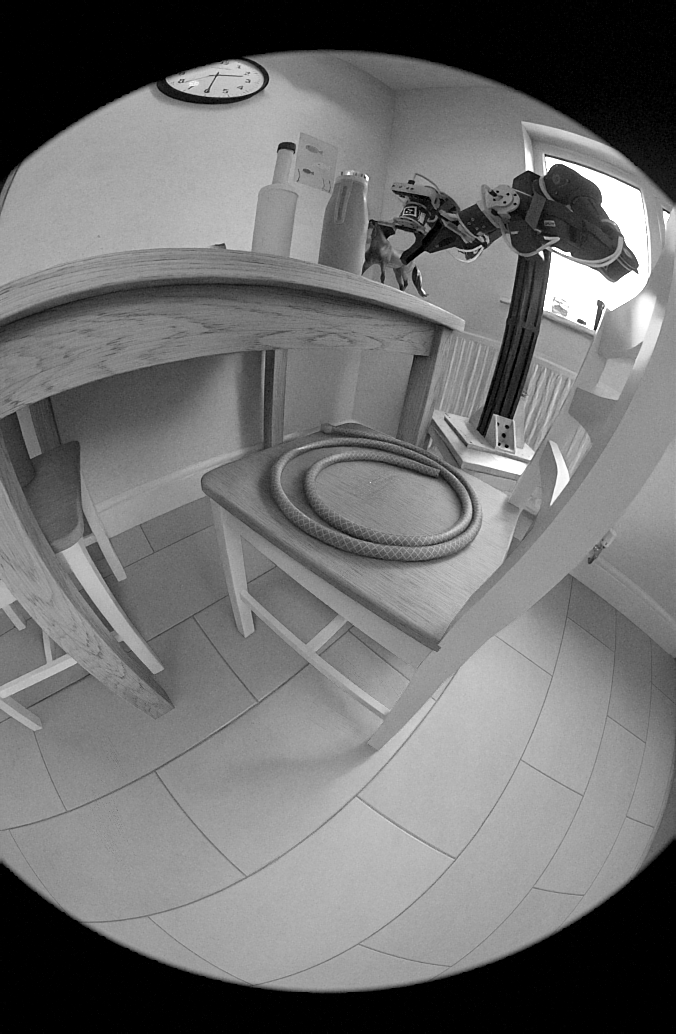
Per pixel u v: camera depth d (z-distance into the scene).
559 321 0.635
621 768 0.297
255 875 0.235
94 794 0.274
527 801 0.339
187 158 0.276
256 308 0.258
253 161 0.397
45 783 0.224
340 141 0.434
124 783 0.328
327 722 0.539
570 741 0.441
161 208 0.383
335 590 0.323
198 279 0.176
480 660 0.677
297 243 0.752
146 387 0.736
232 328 0.255
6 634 0.467
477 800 0.374
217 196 0.453
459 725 0.534
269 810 0.366
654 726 0.349
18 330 0.099
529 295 0.401
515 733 0.498
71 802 0.226
